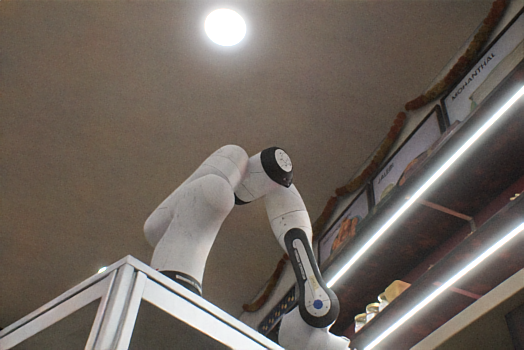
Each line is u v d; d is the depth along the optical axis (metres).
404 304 1.920
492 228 1.622
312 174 3.276
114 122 3.082
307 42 2.662
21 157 3.312
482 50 2.463
